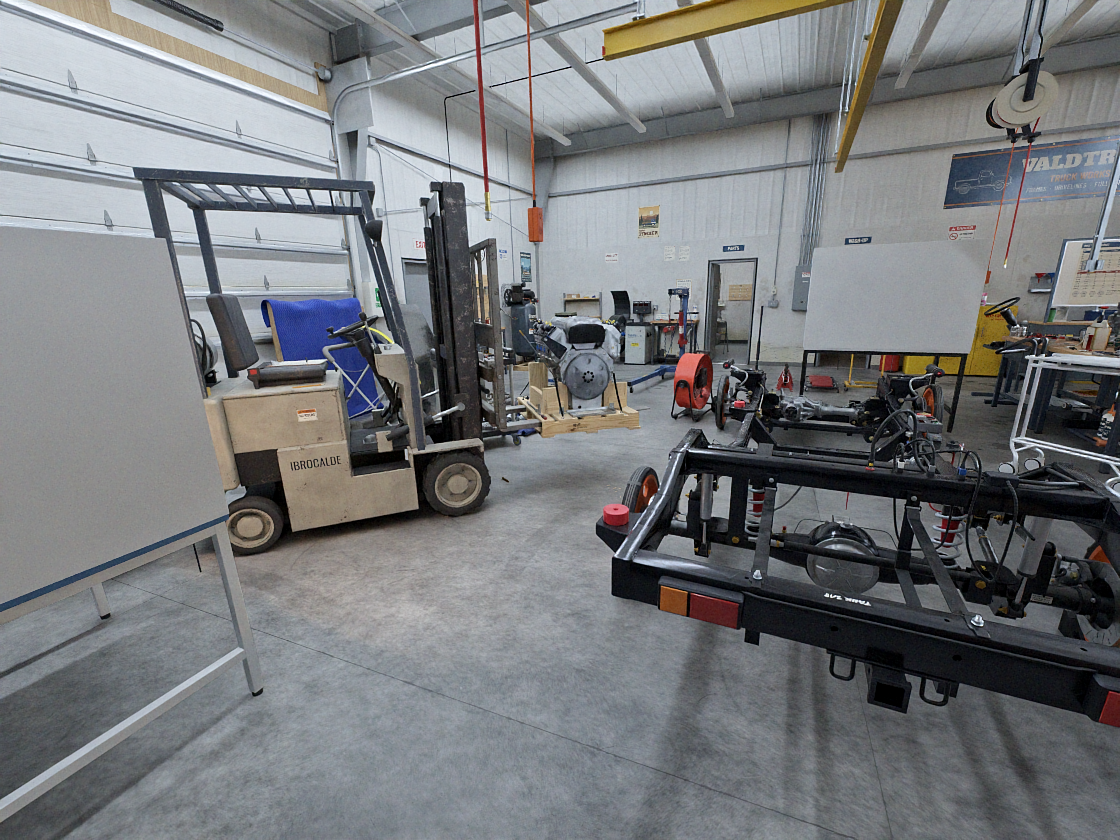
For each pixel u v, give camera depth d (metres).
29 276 1.162
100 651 2.076
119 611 2.346
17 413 1.165
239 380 3.176
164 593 2.483
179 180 2.314
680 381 5.402
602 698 1.769
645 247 9.944
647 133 9.126
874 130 7.901
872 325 4.913
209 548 2.931
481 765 1.527
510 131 9.327
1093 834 1.293
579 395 3.645
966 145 7.471
